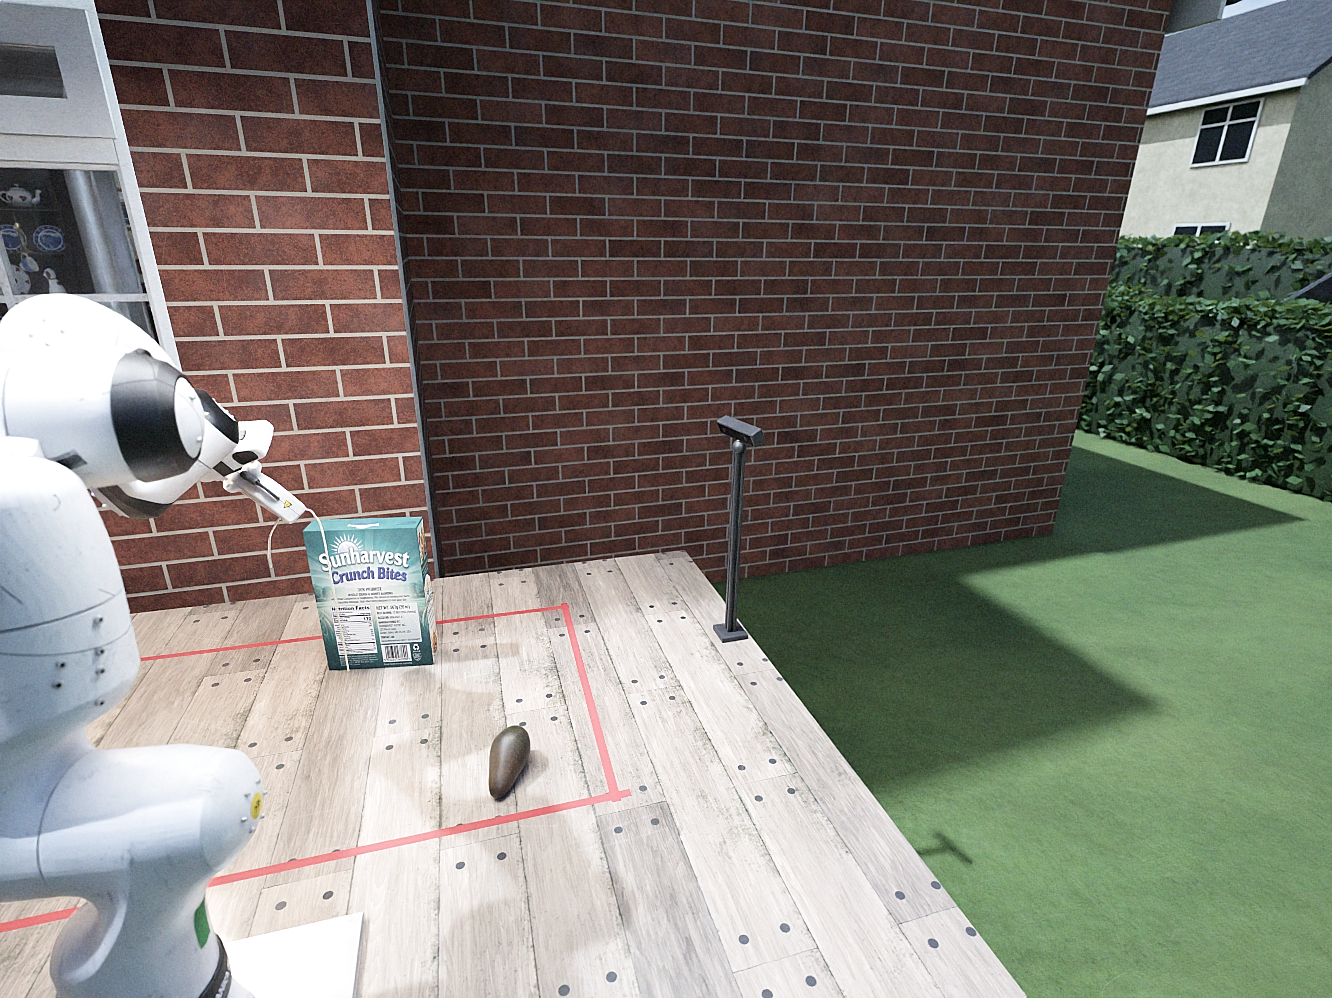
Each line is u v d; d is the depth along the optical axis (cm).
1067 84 306.3
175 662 138.0
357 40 143.6
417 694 129.0
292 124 145.0
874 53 275.6
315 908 87.6
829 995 78.1
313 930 83.4
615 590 168.5
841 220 295.2
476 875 92.4
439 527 283.3
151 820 52.7
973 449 360.5
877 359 324.1
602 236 267.2
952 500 367.9
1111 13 301.3
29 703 48.5
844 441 333.9
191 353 153.3
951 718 242.5
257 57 139.5
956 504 369.8
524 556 302.5
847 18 267.9
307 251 153.5
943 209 308.3
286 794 105.5
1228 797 208.9
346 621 132.4
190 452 58.4
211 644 144.2
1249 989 154.8
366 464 172.9
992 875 182.1
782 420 319.4
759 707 126.5
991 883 179.8
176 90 137.4
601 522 308.5
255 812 58.1
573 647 144.5
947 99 291.5
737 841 98.1
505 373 273.4
